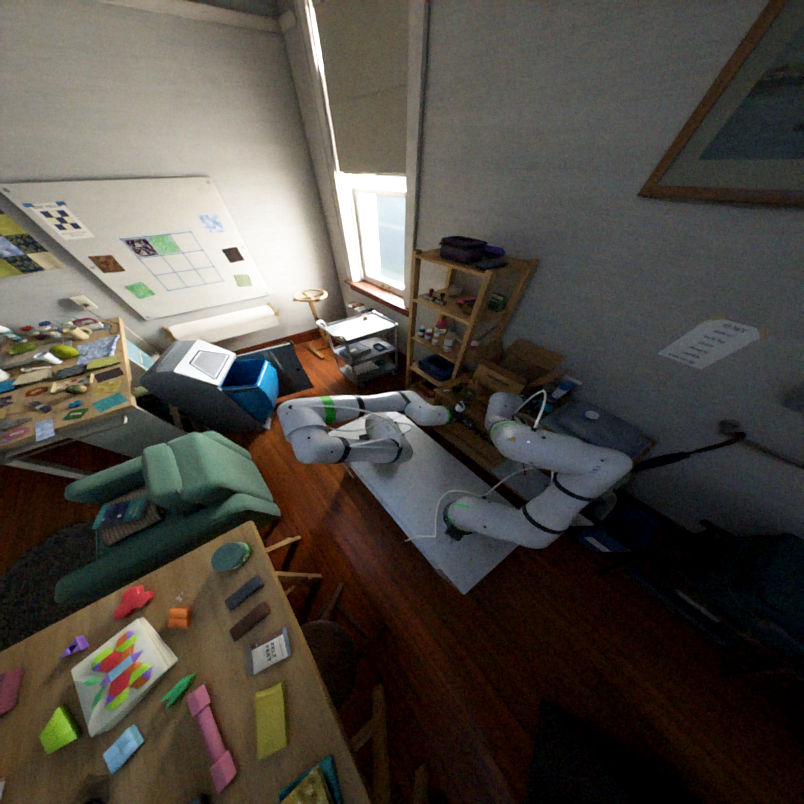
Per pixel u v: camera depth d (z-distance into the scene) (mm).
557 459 566
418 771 898
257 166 1732
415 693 1045
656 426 1155
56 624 724
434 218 1375
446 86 983
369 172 1532
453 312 1303
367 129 1369
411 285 1373
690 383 967
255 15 1299
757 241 676
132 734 574
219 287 2134
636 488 1441
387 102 1200
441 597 1273
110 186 1454
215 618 730
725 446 1003
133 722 596
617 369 1134
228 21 1279
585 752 778
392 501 1028
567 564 1375
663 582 1283
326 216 2154
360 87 1258
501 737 964
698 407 993
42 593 1296
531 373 1412
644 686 1054
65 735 573
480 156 1038
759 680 1063
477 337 1670
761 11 514
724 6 537
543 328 1283
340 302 2936
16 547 1457
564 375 1354
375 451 829
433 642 1155
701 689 1046
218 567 780
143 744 573
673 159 682
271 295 2447
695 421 1029
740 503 1086
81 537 1488
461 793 880
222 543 874
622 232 859
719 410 950
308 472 1791
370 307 2542
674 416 1076
